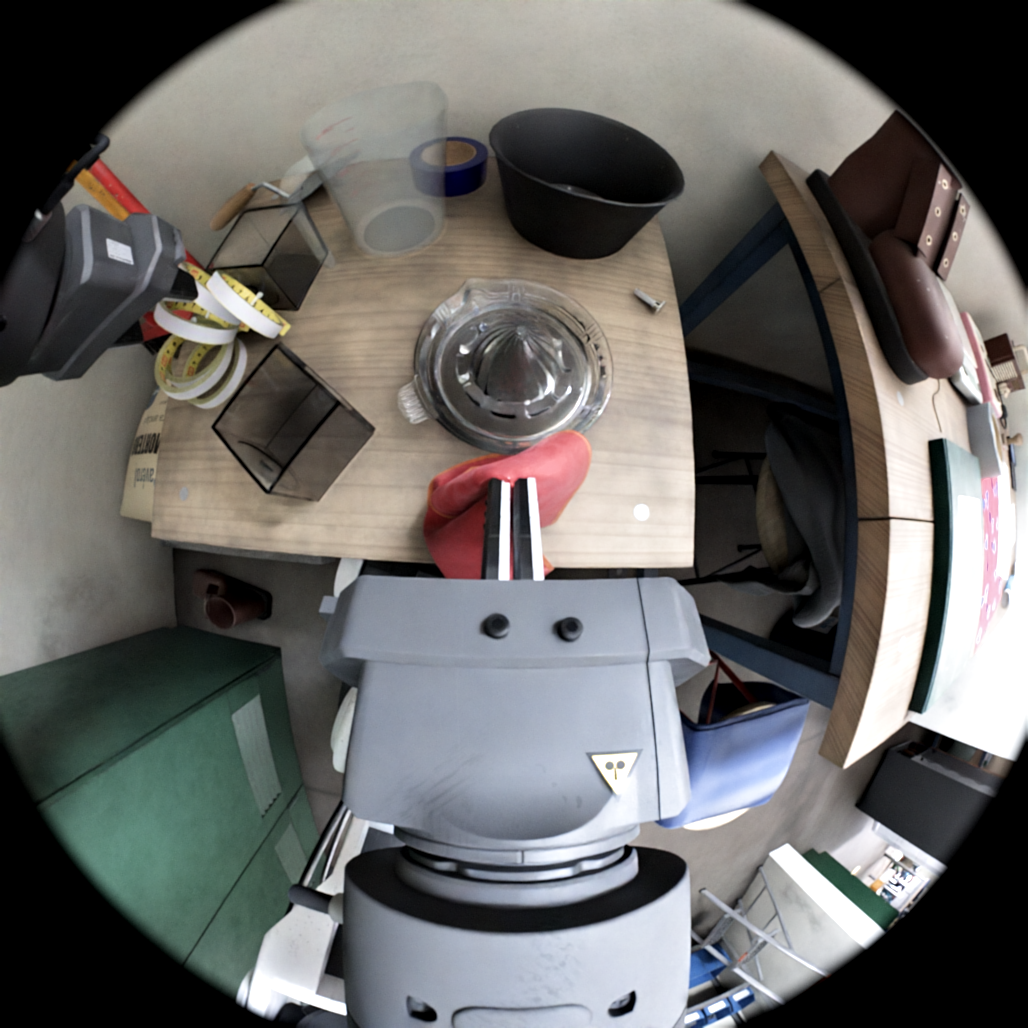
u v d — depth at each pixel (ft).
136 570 2.061
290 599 2.741
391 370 0.891
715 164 0.851
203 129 0.457
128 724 0.906
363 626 0.267
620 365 0.949
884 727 0.546
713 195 1.032
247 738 1.776
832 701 0.731
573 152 0.811
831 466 1.421
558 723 0.226
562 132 0.730
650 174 0.755
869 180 0.358
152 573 2.281
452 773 0.199
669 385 0.960
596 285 0.957
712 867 2.975
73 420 1.232
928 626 0.568
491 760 0.207
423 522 0.882
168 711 1.195
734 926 2.653
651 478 0.940
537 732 0.222
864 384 0.612
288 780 2.153
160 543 2.340
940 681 0.505
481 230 0.935
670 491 0.944
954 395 0.672
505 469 0.493
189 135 0.443
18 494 0.745
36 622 0.832
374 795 0.183
